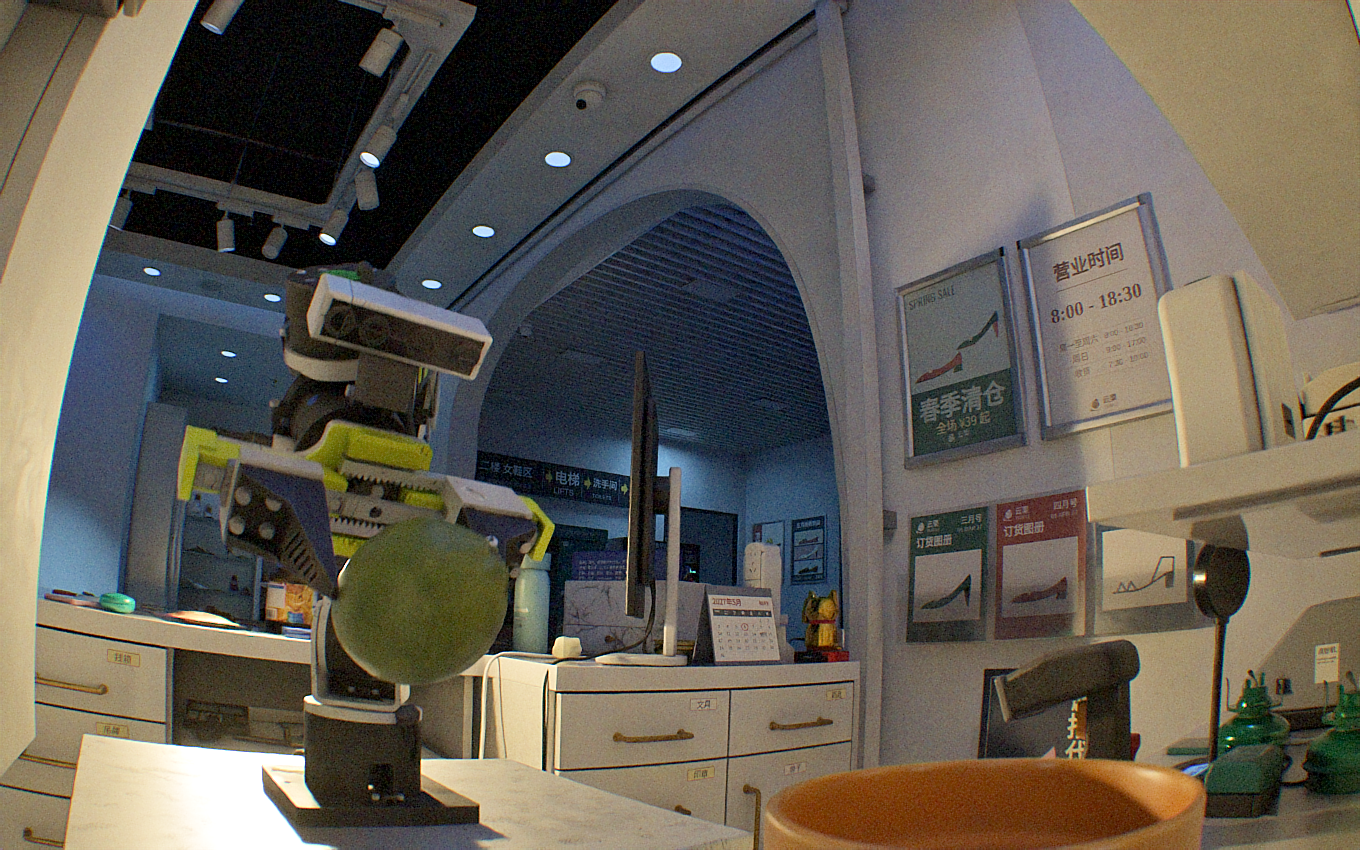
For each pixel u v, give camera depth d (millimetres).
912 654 1645
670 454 8908
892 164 1949
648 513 1328
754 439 8754
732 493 9323
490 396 7440
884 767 272
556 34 3408
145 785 433
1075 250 1452
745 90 2573
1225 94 541
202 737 1114
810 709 1455
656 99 2571
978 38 1737
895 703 1651
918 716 1591
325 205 3388
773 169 2370
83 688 909
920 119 1882
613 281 4911
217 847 351
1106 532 1296
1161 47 507
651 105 2606
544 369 6692
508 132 2842
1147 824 202
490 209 3334
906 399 1778
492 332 4269
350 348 386
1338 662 671
